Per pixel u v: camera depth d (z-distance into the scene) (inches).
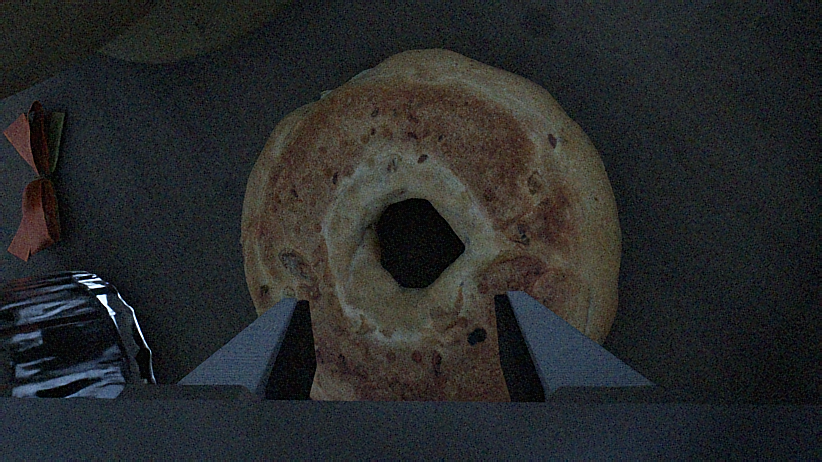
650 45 5.14
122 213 8.46
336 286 5.29
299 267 5.51
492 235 4.65
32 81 4.81
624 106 5.18
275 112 7.22
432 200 5.01
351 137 5.37
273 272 5.66
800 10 4.61
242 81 7.57
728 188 4.71
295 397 3.27
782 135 4.57
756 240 4.57
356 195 5.28
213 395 2.66
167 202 8.01
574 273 4.34
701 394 2.26
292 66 7.18
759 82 4.69
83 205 8.94
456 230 5.02
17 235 9.67
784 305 4.43
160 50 7.85
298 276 5.52
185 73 8.14
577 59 5.44
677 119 4.96
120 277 8.31
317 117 5.57
